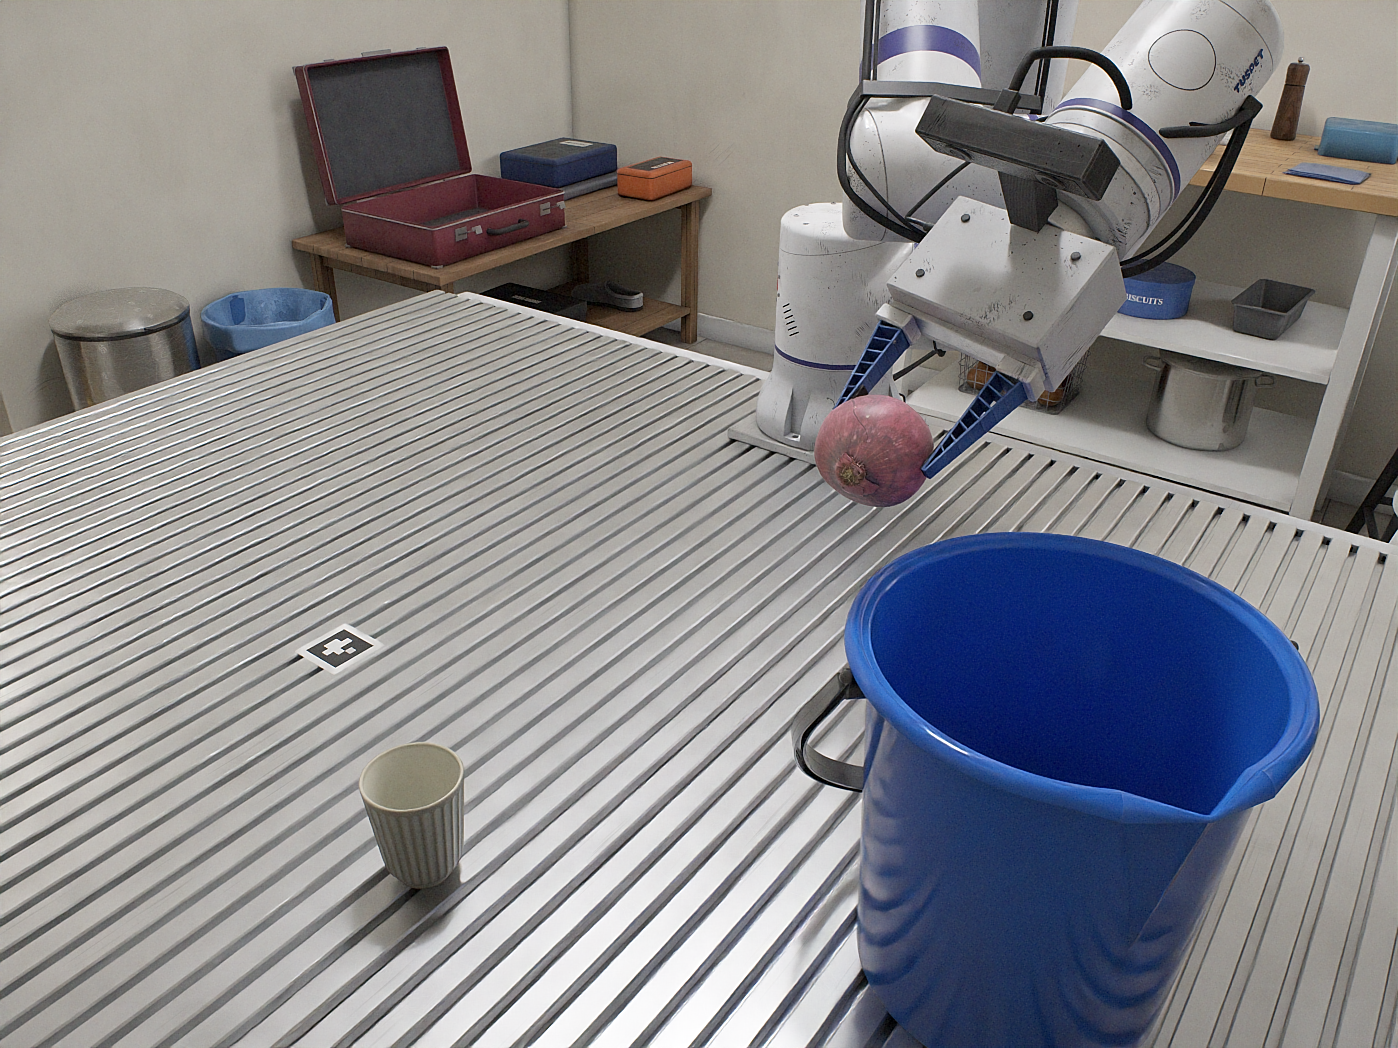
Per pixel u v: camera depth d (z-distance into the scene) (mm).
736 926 815
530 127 3710
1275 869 882
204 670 1065
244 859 861
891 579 732
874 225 856
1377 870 867
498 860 870
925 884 661
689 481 1423
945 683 814
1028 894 616
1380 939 806
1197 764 748
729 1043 729
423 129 3180
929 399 2912
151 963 774
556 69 3730
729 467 1459
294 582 1203
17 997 744
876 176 830
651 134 3706
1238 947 800
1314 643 1155
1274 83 2638
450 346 1824
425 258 2827
